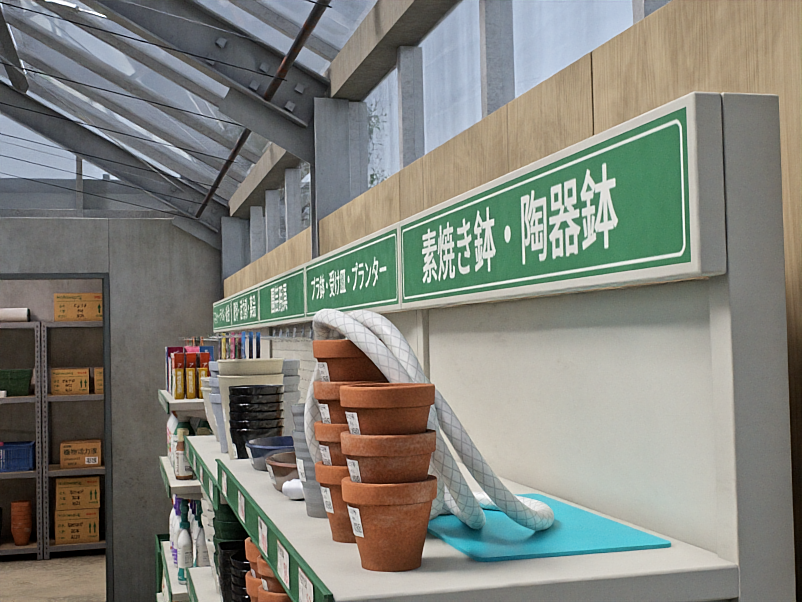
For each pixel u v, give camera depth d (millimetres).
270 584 1356
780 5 903
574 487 1130
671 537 931
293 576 886
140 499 5823
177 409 3357
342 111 3056
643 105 1141
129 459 5816
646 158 890
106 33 4123
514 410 1301
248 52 3042
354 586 769
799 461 886
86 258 5799
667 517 937
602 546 875
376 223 2343
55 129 5732
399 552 812
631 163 917
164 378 5879
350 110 3097
